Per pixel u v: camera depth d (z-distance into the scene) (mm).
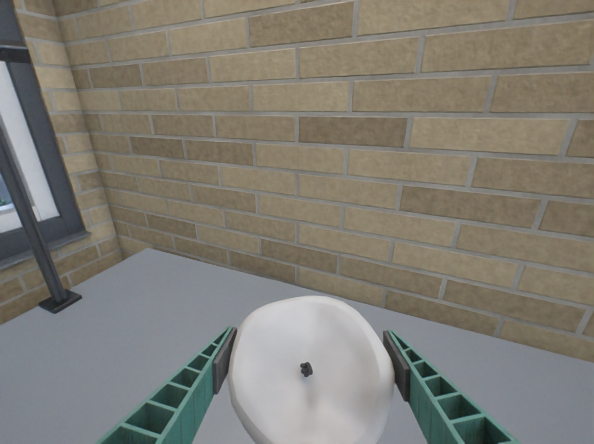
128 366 490
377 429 110
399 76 520
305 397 120
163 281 723
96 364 494
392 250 646
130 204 1024
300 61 588
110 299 658
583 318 528
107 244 1111
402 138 555
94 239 1062
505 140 485
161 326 577
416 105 525
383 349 120
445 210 567
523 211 510
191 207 888
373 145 583
